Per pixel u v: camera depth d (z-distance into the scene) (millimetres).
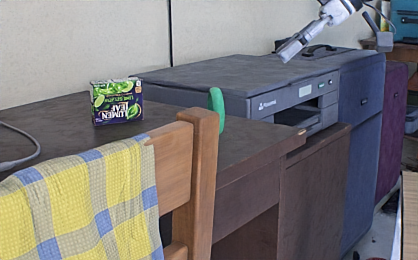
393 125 2105
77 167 348
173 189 454
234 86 987
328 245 1319
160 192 439
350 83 1526
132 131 801
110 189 377
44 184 323
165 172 438
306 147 1119
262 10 1734
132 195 397
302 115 1188
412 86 2859
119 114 847
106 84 824
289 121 1138
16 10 1004
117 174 379
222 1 1550
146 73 1153
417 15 2220
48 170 332
